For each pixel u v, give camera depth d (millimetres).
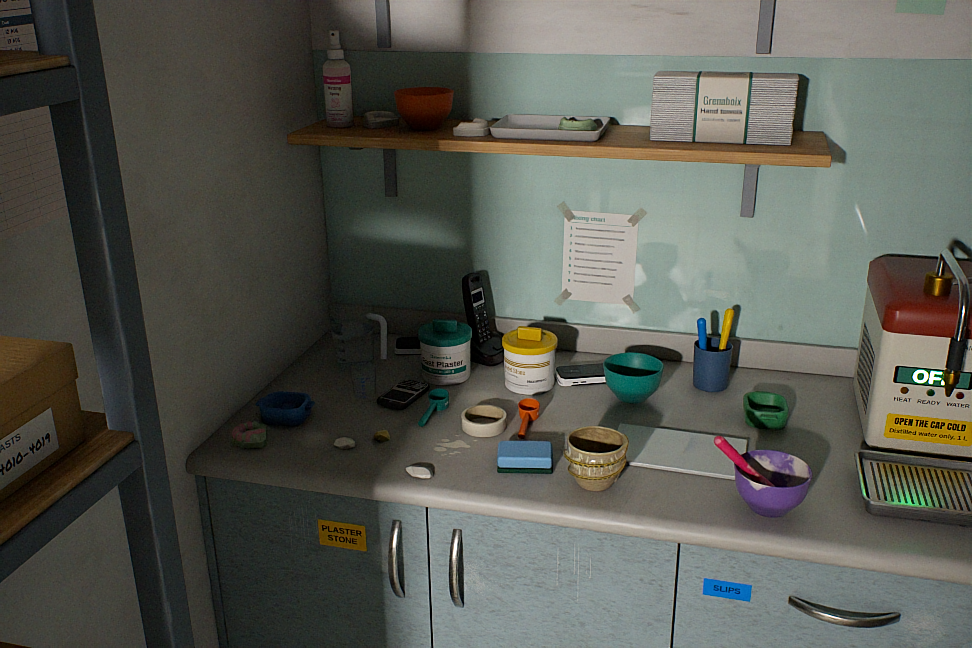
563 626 1524
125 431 880
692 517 1400
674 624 1467
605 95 1784
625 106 1782
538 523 1465
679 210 1827
